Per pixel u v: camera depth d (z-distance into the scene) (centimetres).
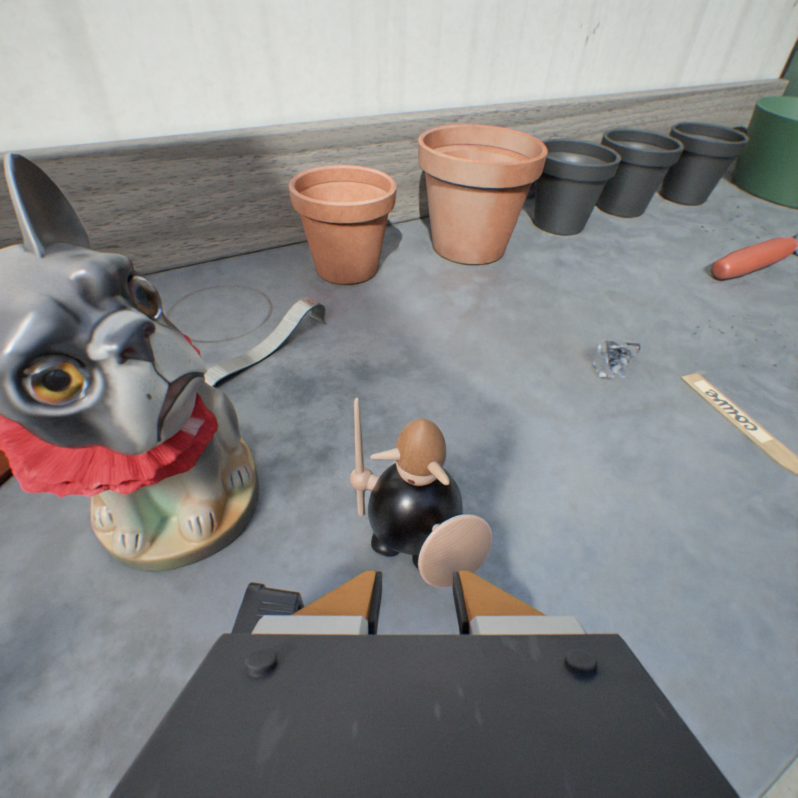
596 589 26.5
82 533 27.6
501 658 9.5
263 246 53.4
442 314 46.0
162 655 23.1
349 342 42.1
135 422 17.3
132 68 41.1
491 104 59.4
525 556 27.8
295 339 42.1
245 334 42.3
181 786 6.6
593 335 44.6
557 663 9.3
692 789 6.5
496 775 6.8
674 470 33.1
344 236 44.4
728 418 36.9
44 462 19.9
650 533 29.3
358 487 25.8
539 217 60.4
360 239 45.1
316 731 7.6
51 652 22.9
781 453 34.3
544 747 7.3
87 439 17.3
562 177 54.3
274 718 7.9
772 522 30.2
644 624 25.2
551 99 63.2
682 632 24.9
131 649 23.2
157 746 7.3
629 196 63.0
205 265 50.9
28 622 23.9
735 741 21.4
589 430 35.6
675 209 68.8
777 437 35.8
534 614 12.6
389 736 7.5
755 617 25.7
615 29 63.3
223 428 27.1
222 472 27.6
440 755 7.1
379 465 32.3
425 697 8.4
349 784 6.7
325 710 8.1
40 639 23.3
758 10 74.4
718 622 25.4
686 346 44.0
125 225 45.1
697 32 70.8
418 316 45.6
